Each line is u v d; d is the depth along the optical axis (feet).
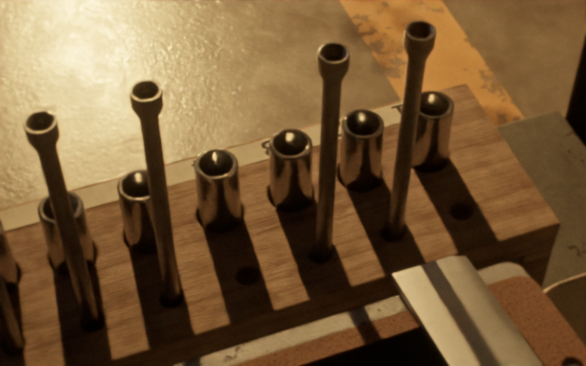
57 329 1.742
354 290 1.800
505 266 1.745
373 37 3.748
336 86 1.528
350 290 1.796
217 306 1.769
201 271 1.814
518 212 1.889
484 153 1.978
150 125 1.483
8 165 3.386
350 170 1.899
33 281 1.803
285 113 3.521
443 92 2.080
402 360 1.745
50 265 1.849
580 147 2.344
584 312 1.898
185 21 3.813
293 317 1.795
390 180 1.939
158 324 1.747
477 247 1.841
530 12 3.831
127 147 3.431
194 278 1.805
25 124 1.416
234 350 1.649
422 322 1.637
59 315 1.760
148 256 1.835
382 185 1.931
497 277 1.728
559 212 2.228
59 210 1.533
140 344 1.723
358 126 1.897
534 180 2.284
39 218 1.744
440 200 1.908
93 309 1.717
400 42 3.731
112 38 3.759
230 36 3.760
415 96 1.604
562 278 2.122
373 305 1.700
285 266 1.819
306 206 1.911
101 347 1.720
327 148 1.622
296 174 1.834
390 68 3.649
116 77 3.635
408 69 1.572
